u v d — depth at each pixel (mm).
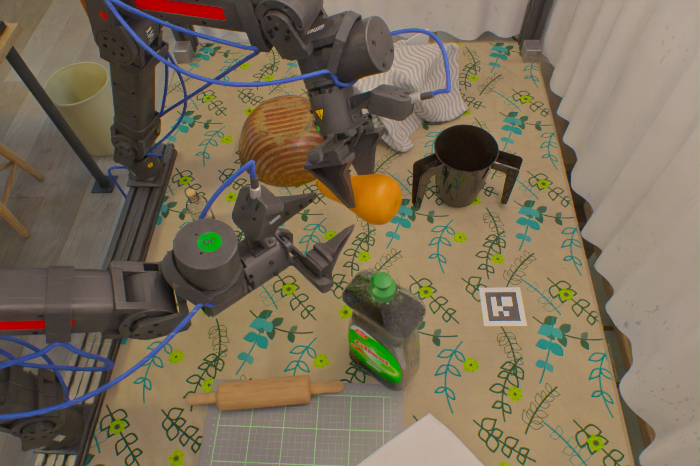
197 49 1246
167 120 1115
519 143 1045
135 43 654
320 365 805
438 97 1043
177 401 782
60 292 466
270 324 846
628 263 803
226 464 728
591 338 814
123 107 788
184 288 501
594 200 941
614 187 797
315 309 858
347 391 779
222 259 488
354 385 784
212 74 1193
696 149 611
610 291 917
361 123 633
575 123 991
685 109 635
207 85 706
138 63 687
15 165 1982
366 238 932
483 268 890
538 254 901
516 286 869
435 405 766
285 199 645
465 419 753
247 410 768
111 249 901
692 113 632
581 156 942
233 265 506
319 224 952
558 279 873
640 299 746
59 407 480
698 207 597
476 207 961
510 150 1035
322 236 937
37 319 457
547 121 1076
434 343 819
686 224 622
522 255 901
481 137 906
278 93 1150
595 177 913
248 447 739
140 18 619
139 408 778
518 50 1204
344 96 610
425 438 729
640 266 733
